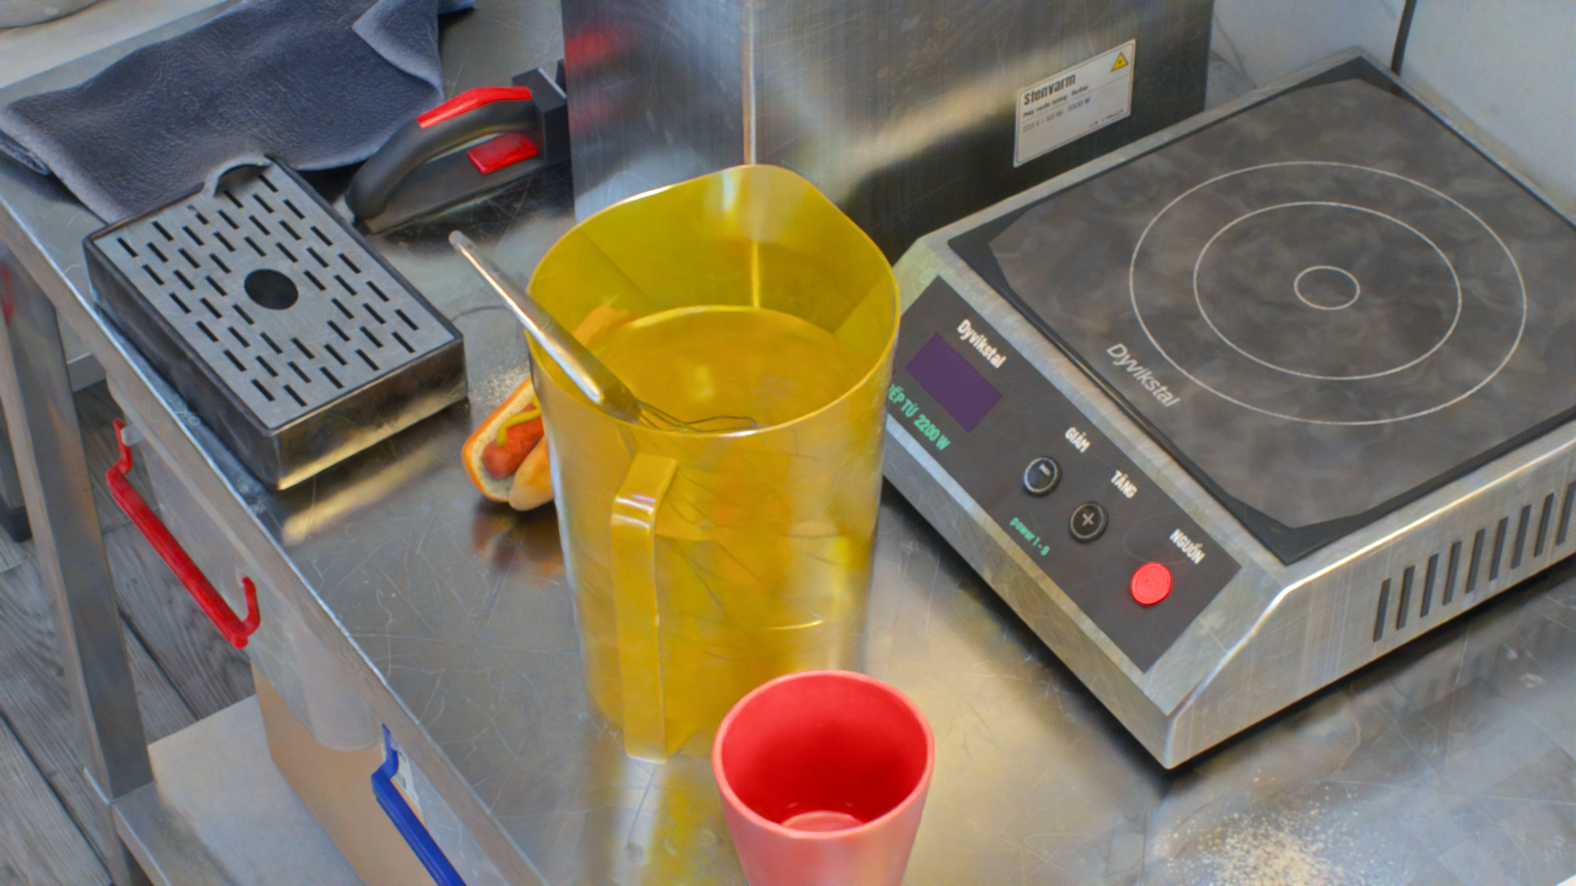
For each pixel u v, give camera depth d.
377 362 1.944
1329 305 1.870
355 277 1.996
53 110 2.149
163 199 2.104
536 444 1.901
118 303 2.008
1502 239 1.908
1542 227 1.915
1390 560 1.759
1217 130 1.979
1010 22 1.906
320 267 2.003
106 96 2.169
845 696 1.703
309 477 1.937
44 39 2.847
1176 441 1.796
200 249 2.015
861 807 1.741
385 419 1.948
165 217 2.037
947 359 1.880
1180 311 1.868
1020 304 1.874
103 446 3.119
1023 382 1.849
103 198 2.110
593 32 1.953
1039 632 1.822
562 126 2.117
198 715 2.886
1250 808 1.757
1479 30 1.996
